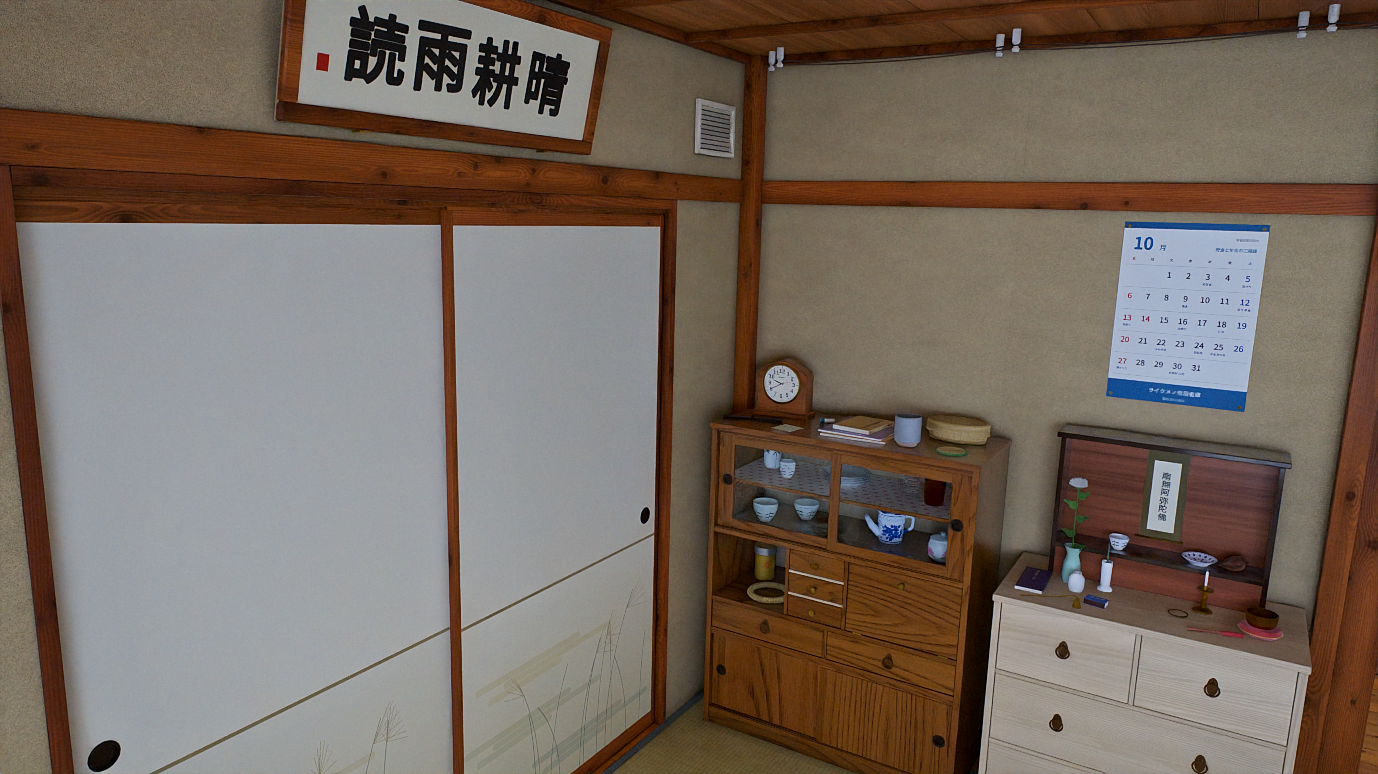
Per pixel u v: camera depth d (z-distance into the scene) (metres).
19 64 1.340
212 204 1.673
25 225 1.424
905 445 2.755
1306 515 2.531
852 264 3.116
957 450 2.719
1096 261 2.718
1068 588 2.642
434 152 2.009
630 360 2.819
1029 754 2.609
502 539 2.410
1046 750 2.581
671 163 2.839
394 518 2.131
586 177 2.469
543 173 2.320
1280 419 2.531
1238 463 2.563
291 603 1.918
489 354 2.287
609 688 2.933
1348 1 2.185
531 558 2.521
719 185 3.077
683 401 3.068
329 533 1.979
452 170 2.059
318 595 1.974
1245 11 2.313
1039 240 2.793
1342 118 2.366
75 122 1.399
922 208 2.965
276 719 1.919
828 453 2.846
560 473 2.587
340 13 1.723
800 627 2.967
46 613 1.453
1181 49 2.529
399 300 2.068
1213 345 2.588
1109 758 2.493
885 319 3.083
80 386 1.519
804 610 2.950
